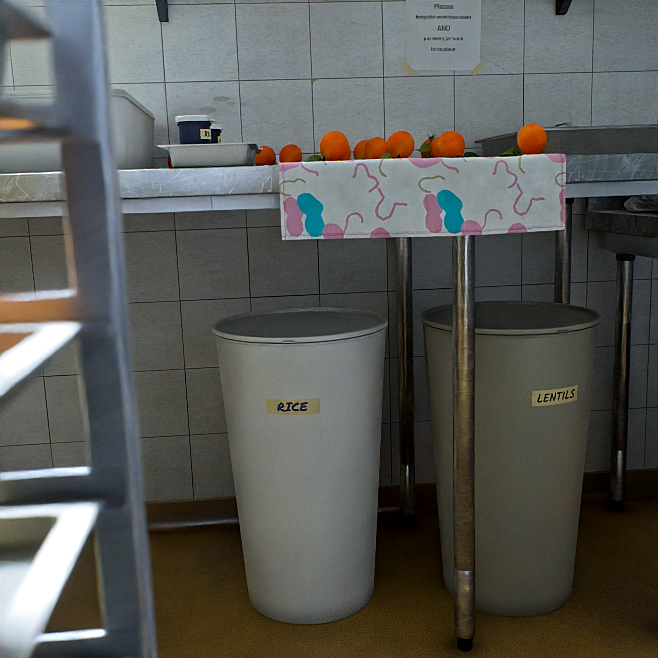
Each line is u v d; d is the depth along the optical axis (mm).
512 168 1480
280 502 1764
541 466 1743
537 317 1844
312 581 1804
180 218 2215
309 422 1710
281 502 1764
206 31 2134
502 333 1668
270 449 1739
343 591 1834
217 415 2325
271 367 1687
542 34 2214
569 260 2239
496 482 1761
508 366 1688
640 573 2014
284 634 1795
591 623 1796
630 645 1707
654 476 2481
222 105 2171
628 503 2444
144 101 2151
